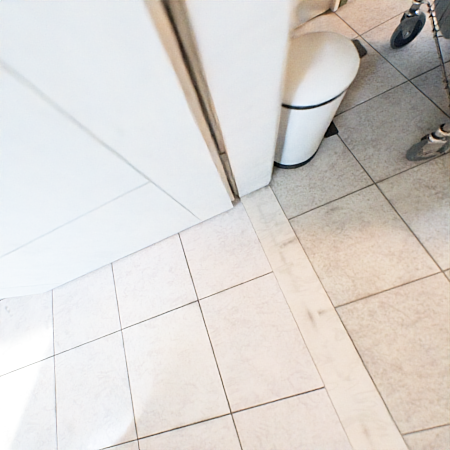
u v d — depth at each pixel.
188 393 0.478
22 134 0.173
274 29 0.192
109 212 0.346
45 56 0.133
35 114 0.163
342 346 0.422
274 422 0.418
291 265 0.492
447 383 0.365
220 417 0.448
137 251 0.628
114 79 0.160
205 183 0.375
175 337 0.522
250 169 0.442
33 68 0.136
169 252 0.595
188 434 0.455
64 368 0.587
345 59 0.313
